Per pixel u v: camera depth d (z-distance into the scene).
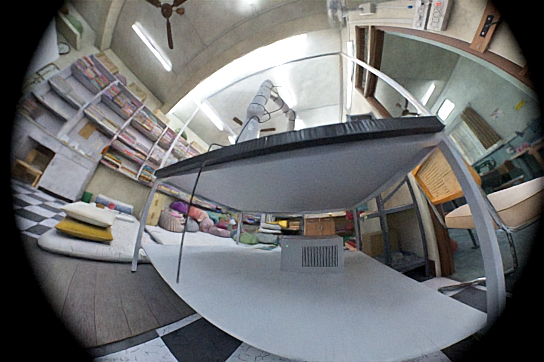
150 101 1.760
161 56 1.146
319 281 0.430
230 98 2.300
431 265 0.280
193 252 0.649
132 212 1.205
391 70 1.294
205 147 3.683
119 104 0.946
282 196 0.734
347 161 0.345
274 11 0.887
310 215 3.137
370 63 0.839
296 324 0.161
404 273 0.433
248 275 0.497
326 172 0.418
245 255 0.915
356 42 0.862
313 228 2.564
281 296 0.314
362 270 0.451
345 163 0.356
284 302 0.273
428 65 0.849
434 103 1.395
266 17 0.965
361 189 0.602
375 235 0.855
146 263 0.424
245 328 0.138
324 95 2.150
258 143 0.312
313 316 0.188
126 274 0.217
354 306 0.192
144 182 1.482
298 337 0.115
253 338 0.109
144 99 1.531
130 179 1.364
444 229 0.304
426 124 0.157
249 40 1.141
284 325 0.159
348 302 0.221
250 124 0.489
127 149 1.206
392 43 0.892
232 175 0.484
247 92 2.192
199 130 3.162
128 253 0.334
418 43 0.663
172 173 0.523
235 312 0.193
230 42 1.272
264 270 0.601
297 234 2.975
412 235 0.558
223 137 3.477
